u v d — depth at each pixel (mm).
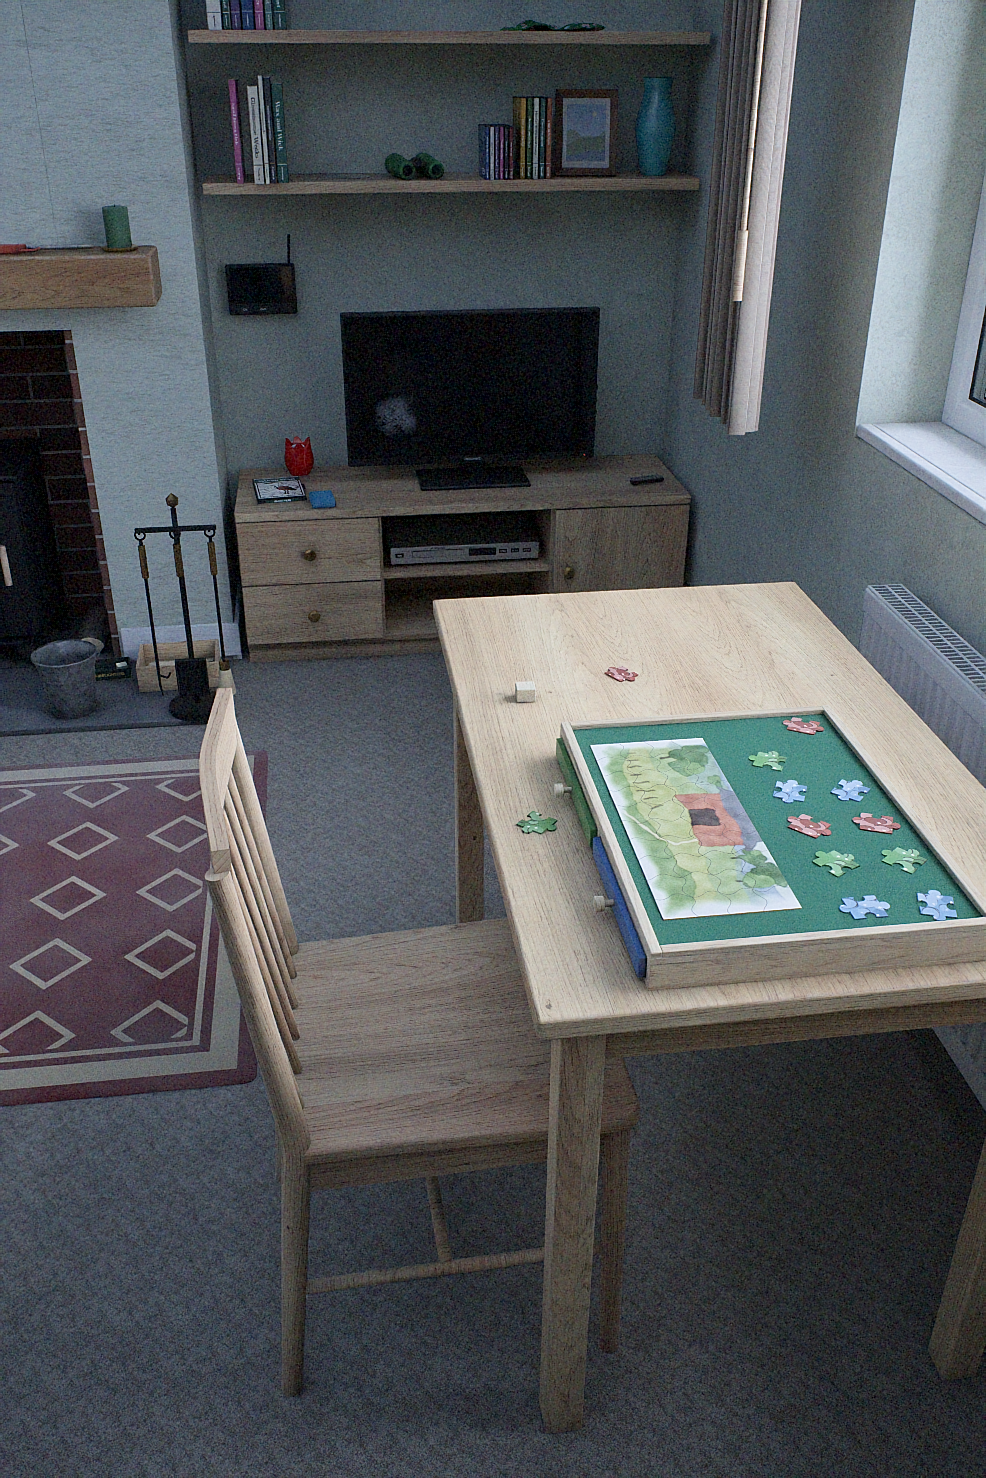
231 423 3731
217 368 3649
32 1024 2323
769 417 3005
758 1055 2267
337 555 3517
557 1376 1588
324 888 2710
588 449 3683
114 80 2954
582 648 2027
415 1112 1531
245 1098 2171
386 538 3810
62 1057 2248
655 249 3656
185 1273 1861
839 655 2007
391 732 3323
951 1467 1609
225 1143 2082
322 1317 1798
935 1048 2283
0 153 2994
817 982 1308
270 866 1717
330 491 3519
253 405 3714
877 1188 2003
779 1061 2254
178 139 3032
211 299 3556
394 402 3539
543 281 3657
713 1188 2003
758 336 2387
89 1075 2209
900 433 2464
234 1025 2323
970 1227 1603
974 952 1332
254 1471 1602
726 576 3409
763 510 3088
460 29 3316
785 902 1355
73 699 3306
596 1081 1347
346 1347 1756
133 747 3248
